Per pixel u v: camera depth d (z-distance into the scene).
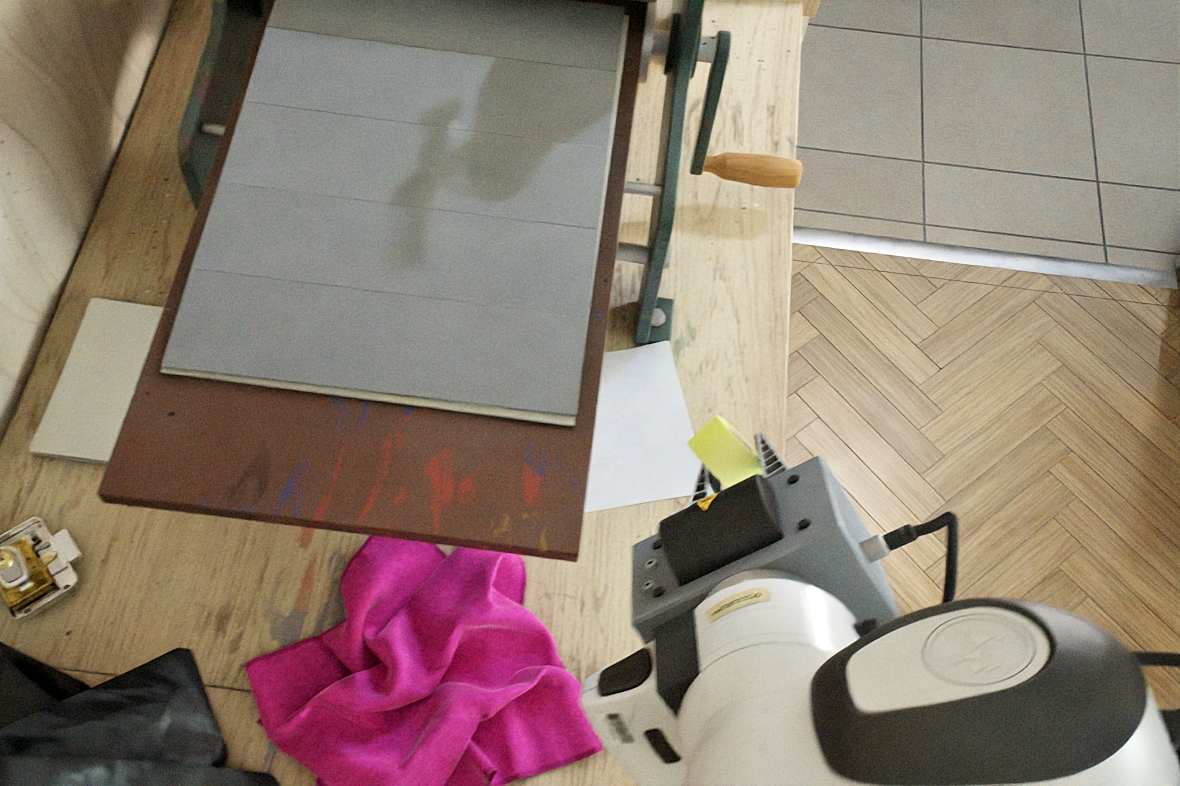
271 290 0.791
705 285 1.083
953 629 0.431
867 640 0.442
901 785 0.399
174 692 0.829
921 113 2.345
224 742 0.847
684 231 1.112
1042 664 0.403
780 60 1.225
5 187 0.931
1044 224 2.225
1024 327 2.110
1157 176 2.294
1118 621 1.855
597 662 0.907
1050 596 1.867
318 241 0.812
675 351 1.047
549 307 0.796
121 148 1.120
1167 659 0.446
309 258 0.804
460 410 0.763
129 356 0.999
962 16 2.477
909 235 2.196
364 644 0.896
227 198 0.825
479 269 0.808
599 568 0.944
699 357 1.045
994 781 0.388
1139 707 0.396
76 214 1.056
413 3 0.929
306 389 0.763
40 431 0.962
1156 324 2.128
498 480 0.743
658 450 0.997
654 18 0.970
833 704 0.427
